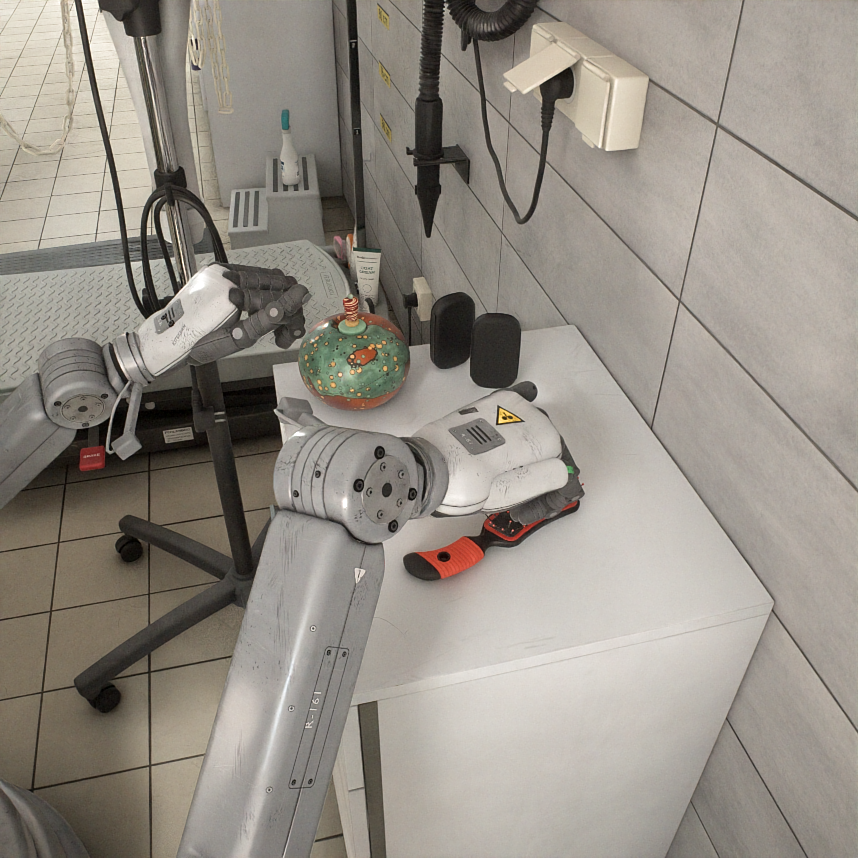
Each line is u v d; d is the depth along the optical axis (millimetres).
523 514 776
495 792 940
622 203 1042
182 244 1202
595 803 1025
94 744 1523
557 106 1084
